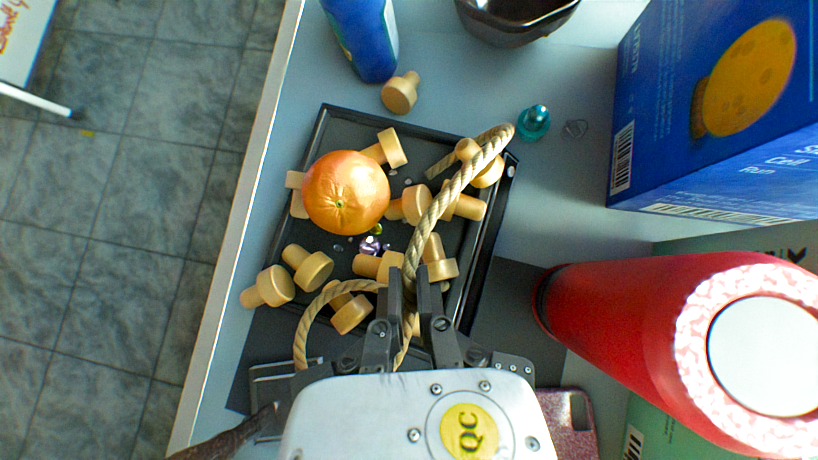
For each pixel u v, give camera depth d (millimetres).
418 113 344
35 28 953
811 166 167
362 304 268
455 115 339
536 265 308
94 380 930
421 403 126
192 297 932
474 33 316
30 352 967
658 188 233
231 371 327
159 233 974
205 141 1002
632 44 298
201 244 953
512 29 279
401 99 321
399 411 124
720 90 183
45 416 931
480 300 296
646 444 248
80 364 942
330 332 321
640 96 271
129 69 1077
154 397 901
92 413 916
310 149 319
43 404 937
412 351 279
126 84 1070
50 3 974
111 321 950
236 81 1021
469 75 344
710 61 194
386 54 315
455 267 267
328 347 319
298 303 310
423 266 201
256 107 999
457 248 294
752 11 169
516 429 118
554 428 276
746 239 202
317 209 256
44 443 919
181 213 975
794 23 145
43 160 1064
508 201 320
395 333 171
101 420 909
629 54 302
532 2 332
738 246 207
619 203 284
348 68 362
